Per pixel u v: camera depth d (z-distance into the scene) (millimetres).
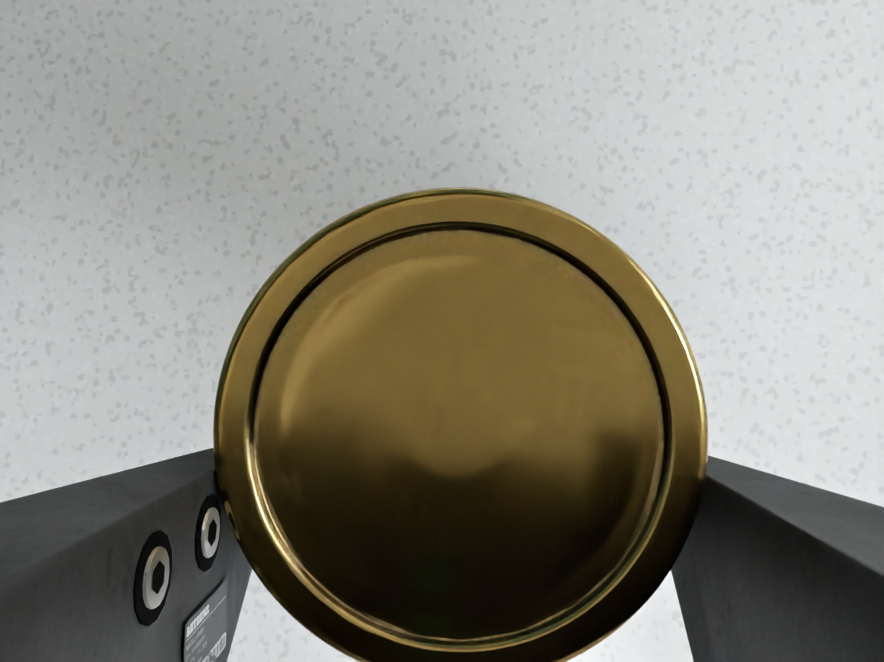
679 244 166
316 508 87
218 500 89
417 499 86
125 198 175
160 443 174
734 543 80
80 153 176
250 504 86
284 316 87
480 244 86
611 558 85
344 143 172
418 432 86
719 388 166
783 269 165
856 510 72
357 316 87
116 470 174
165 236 174
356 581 87
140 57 175
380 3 171
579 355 85
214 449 87
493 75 170
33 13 177
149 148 175
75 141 176
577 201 168
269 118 173
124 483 79
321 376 87
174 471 86
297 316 87
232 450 86
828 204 164
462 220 85
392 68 171
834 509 72
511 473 85
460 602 86
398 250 87
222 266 173
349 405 86
